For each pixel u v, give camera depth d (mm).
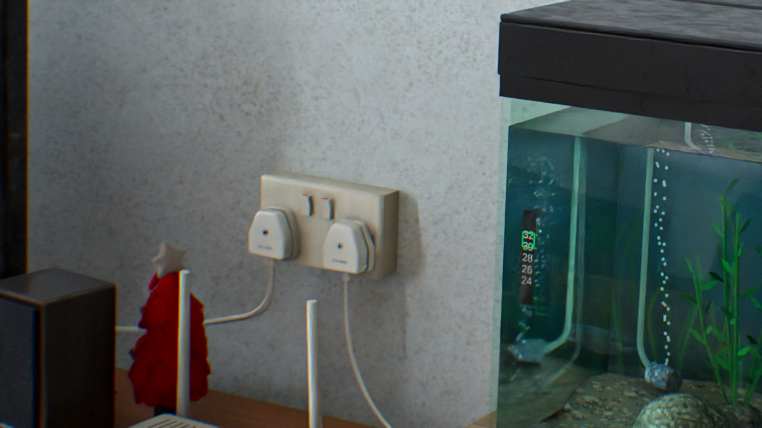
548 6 1579
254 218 2096
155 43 2128
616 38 1482
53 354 1832
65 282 1880
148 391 1905
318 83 2038
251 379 2123
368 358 2051
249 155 2089
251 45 2071
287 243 2007
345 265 1971
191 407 1993
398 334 2031
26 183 1930
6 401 1850
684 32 1471
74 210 2207
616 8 1587
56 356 1835
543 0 1909
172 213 2145
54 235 2225
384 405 2049
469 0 1946
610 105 1493
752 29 1503
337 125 2034
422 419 2030
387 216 1995
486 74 1947
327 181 2032
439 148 1982
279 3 2049
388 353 2039
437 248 1997
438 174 1986
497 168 1954
